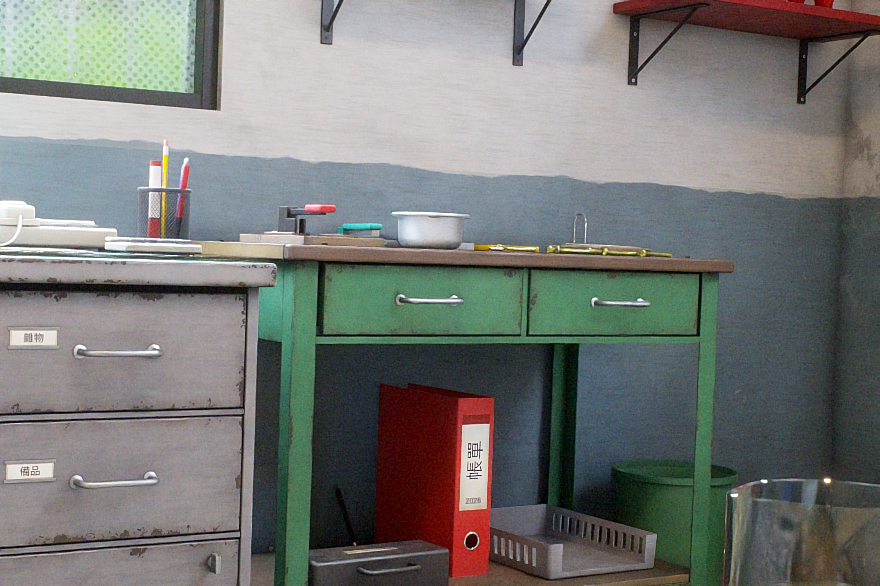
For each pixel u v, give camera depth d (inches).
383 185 114.69
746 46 133.13
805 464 139.15
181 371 78.34
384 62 114.27
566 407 123.20
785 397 137.46
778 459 137.34
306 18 110.71
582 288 101.12
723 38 131.70
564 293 100.36
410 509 108.60
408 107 115.53
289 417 90.51
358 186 113.58
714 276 107.35
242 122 108.43
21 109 100.14
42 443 74.70
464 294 96.26
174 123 105.76
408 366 116.55
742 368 134.56
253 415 80.76
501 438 121.37
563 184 123.45
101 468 76.33
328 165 112.18
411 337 94.54
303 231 98.58
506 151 120.39
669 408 130.36
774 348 136.48
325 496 113.28
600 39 124.76
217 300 79.22
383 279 93.13
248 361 80.47
